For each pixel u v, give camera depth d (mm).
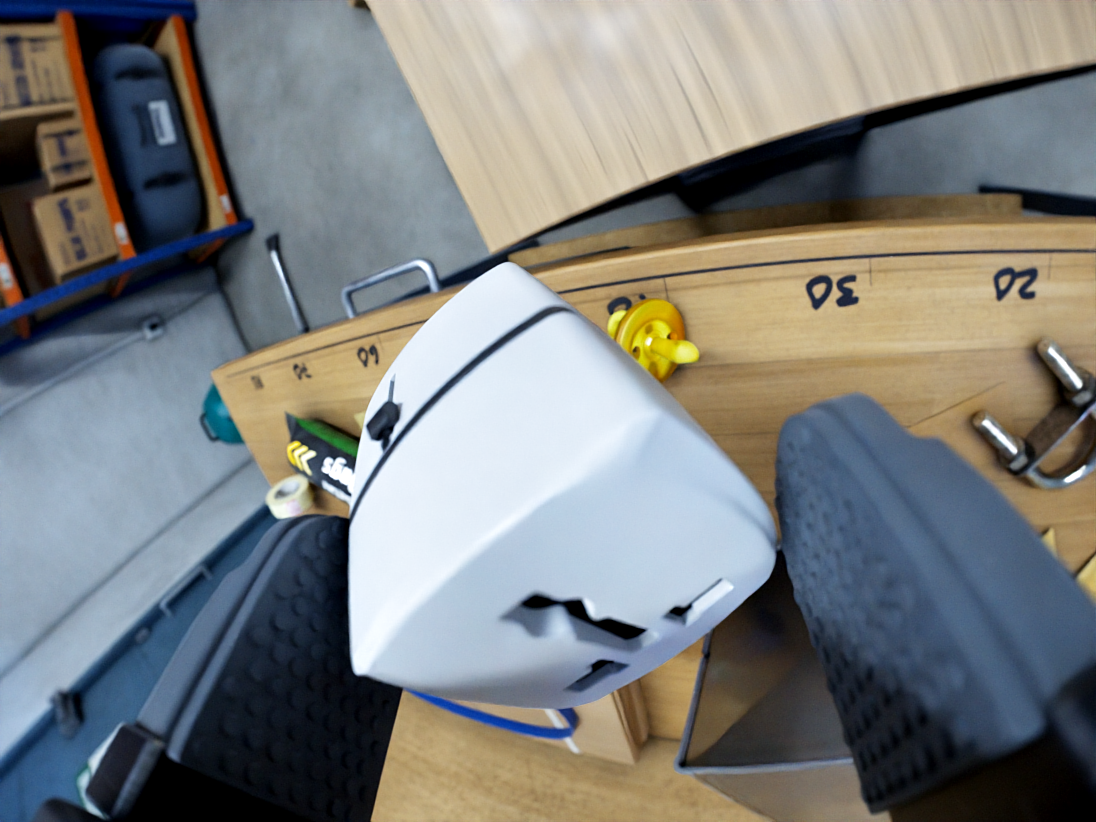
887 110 484
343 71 1027
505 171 220
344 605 64
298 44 1008
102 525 1228
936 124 603
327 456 324
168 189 1156
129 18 800
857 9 113
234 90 1180
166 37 991
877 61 123
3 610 767
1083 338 117
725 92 160
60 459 1084
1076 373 117
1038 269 118
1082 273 106
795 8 125
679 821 371
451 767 501
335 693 53
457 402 57
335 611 60
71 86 701
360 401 334
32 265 832
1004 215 515
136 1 779
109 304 1269
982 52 97
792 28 131
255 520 1389
